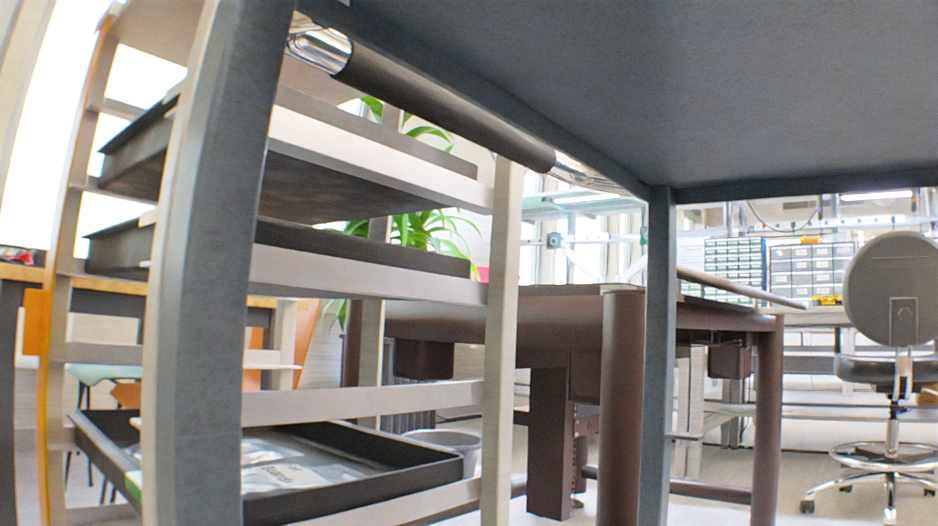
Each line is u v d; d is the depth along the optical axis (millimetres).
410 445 590
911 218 2794
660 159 466
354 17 236
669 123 384
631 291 846
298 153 403
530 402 1242
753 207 3639
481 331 1031
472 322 1047
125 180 490
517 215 596
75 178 519
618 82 322
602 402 849
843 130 370
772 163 458
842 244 2834
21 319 1605
